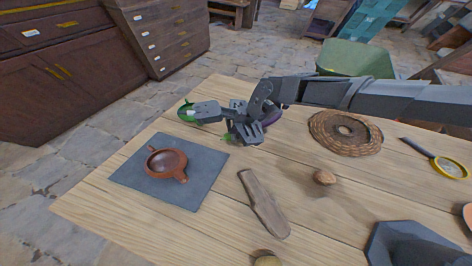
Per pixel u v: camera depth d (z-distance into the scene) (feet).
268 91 0.620
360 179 1.150
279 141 1.317
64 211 0.889
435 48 9.092
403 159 1.293
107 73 3.916
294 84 0.528
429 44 9.552
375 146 1.288
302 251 0.853
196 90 1.665
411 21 10.585
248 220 0.929
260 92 0.657
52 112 3.332
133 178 0.999
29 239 2.531
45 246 2.491
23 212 2.753
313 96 0.524
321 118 1.451
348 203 1.034
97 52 3.490
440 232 0.964
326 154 1.268
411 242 0.860
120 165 1.084
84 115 4.073
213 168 1.082
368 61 4.448
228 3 7.690
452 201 1.096
